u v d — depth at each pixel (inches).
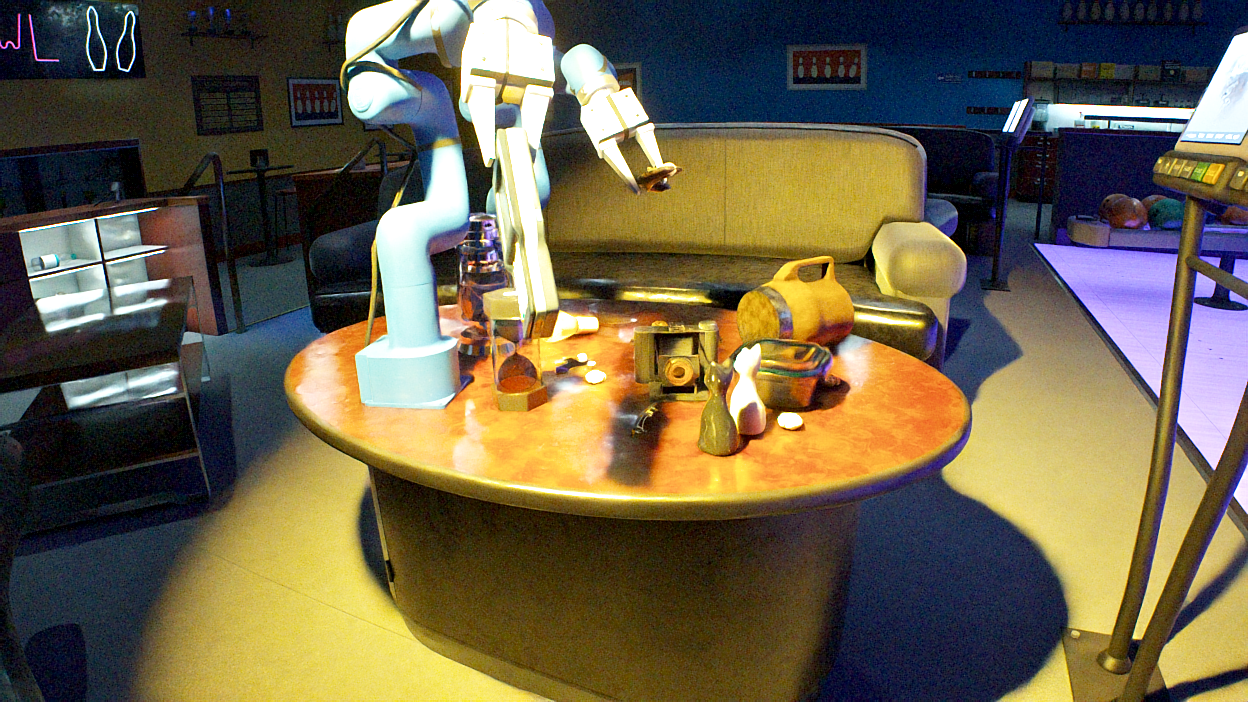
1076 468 70.46
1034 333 118.47
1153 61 301.00
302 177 185.93
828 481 30.04
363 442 35.51
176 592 55.18
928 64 350.11
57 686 43.71
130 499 70.70
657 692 39.29
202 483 74.57
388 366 39.44
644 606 37.80
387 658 48.48
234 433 88.09
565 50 438.61
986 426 82.41
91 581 56.09
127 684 44.45
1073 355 106.16
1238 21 279.12
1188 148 39.08
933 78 351.07
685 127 100.20
